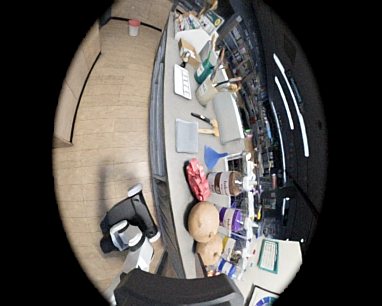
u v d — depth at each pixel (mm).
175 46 336
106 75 575
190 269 209
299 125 1107
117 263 397
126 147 797
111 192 603
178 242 210
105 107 613
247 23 1056
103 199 519
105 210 508
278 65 1238
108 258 342
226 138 404
